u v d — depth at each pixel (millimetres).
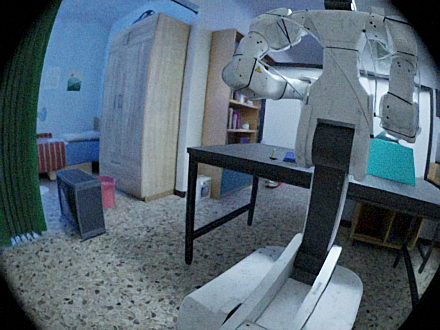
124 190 2458
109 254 1278
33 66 892
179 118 2424
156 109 2116
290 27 610
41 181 2340
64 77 2857
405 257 1021
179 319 581
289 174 873
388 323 685
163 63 2024
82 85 3237
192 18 2104
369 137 466
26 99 946
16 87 808
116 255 1287
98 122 3668
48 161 2228
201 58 2271
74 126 3328
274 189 3194
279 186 3377
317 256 681
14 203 1012
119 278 1075
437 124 1261
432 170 1230
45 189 2055
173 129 2385
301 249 719
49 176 2415
